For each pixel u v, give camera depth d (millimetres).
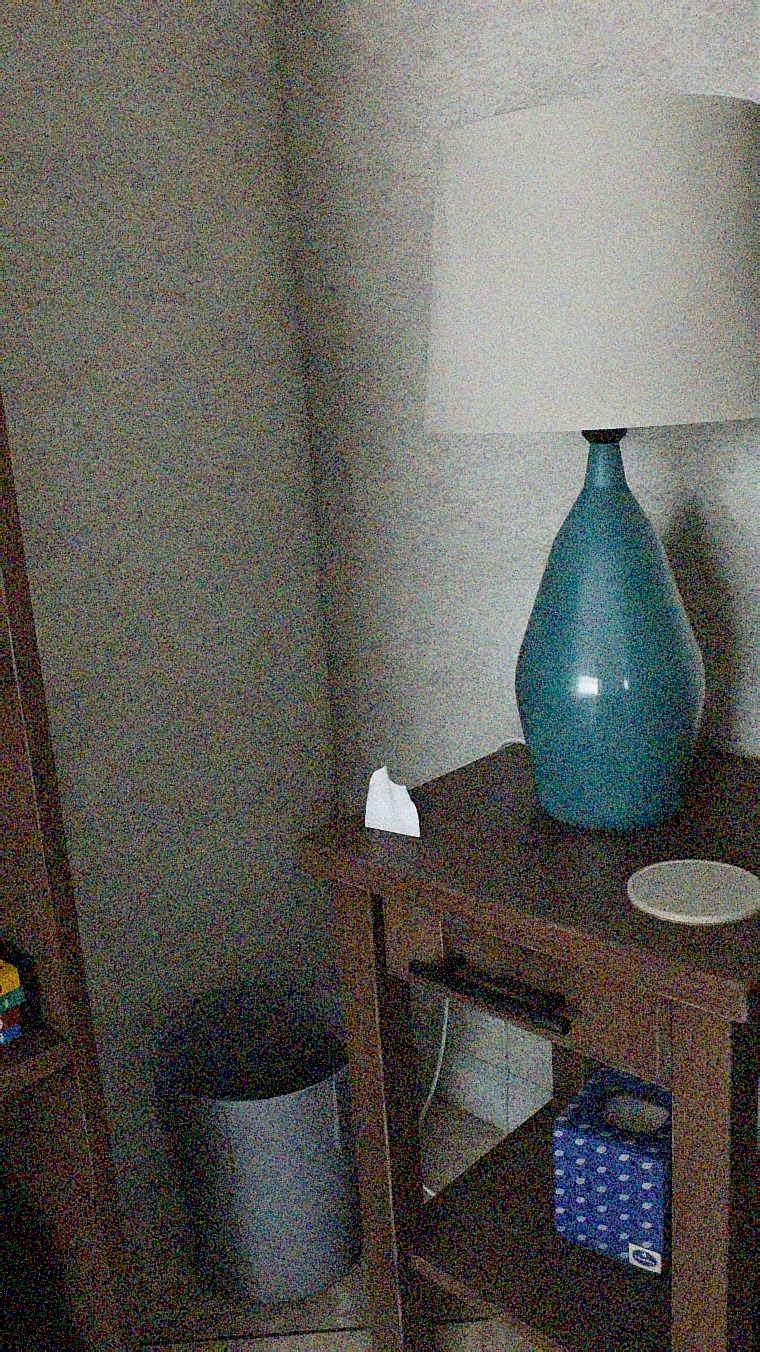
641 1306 1006
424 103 1236
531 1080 1463
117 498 1282
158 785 1374
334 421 1438
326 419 1447
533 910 843
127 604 1309
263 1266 1225
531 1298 1023
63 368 1214
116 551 1290
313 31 1319
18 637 870
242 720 1457
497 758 1175
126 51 1219
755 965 747
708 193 794
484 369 845
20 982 996
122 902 1357
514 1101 1476
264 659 1471
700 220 793
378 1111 1046
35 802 900
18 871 948
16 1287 1168
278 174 1388
